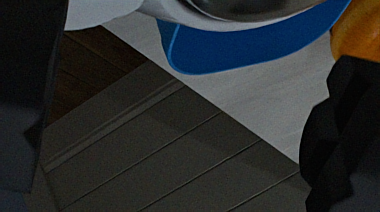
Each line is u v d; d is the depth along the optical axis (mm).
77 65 2009
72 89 2117
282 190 1940
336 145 81
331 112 85
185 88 2108
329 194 77
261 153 1982
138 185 2107
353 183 73
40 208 2204
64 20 73
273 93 515
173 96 2118
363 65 78
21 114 64
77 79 2078
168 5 162
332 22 350
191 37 345
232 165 2007
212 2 159
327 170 79
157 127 2119
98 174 2165
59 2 68
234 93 486
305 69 501
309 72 509
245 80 474
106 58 2045
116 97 2179
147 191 2092
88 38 1911
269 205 1945
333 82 82
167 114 2114
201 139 2058
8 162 69
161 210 2064
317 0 172
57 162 2224
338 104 79
